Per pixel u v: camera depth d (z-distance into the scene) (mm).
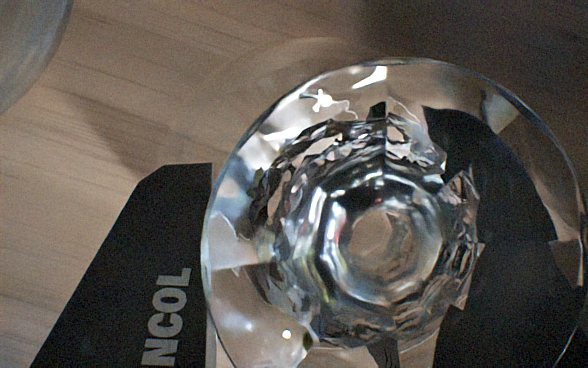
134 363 289
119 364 289
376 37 412
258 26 408
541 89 418
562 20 417
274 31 409
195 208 318
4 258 404
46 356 292
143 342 293
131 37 405
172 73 406
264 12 408
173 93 407
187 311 298
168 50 406
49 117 403
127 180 407
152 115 406
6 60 401
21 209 404
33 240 405
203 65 407
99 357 291
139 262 308
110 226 407
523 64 417
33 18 401
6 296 405
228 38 407
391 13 412
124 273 306
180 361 289
